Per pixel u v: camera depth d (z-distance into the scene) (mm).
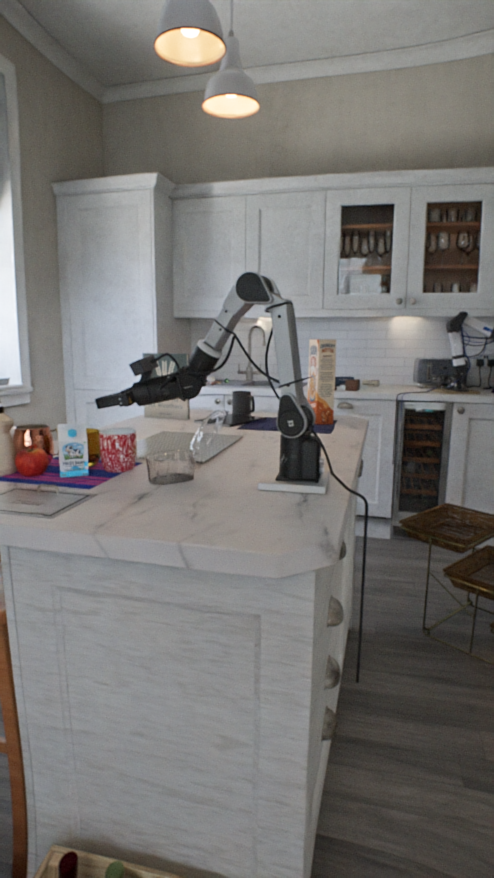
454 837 1312
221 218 3488
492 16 3040
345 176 3195
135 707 960
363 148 3492
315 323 3770
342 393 3168
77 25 3061
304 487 1080
